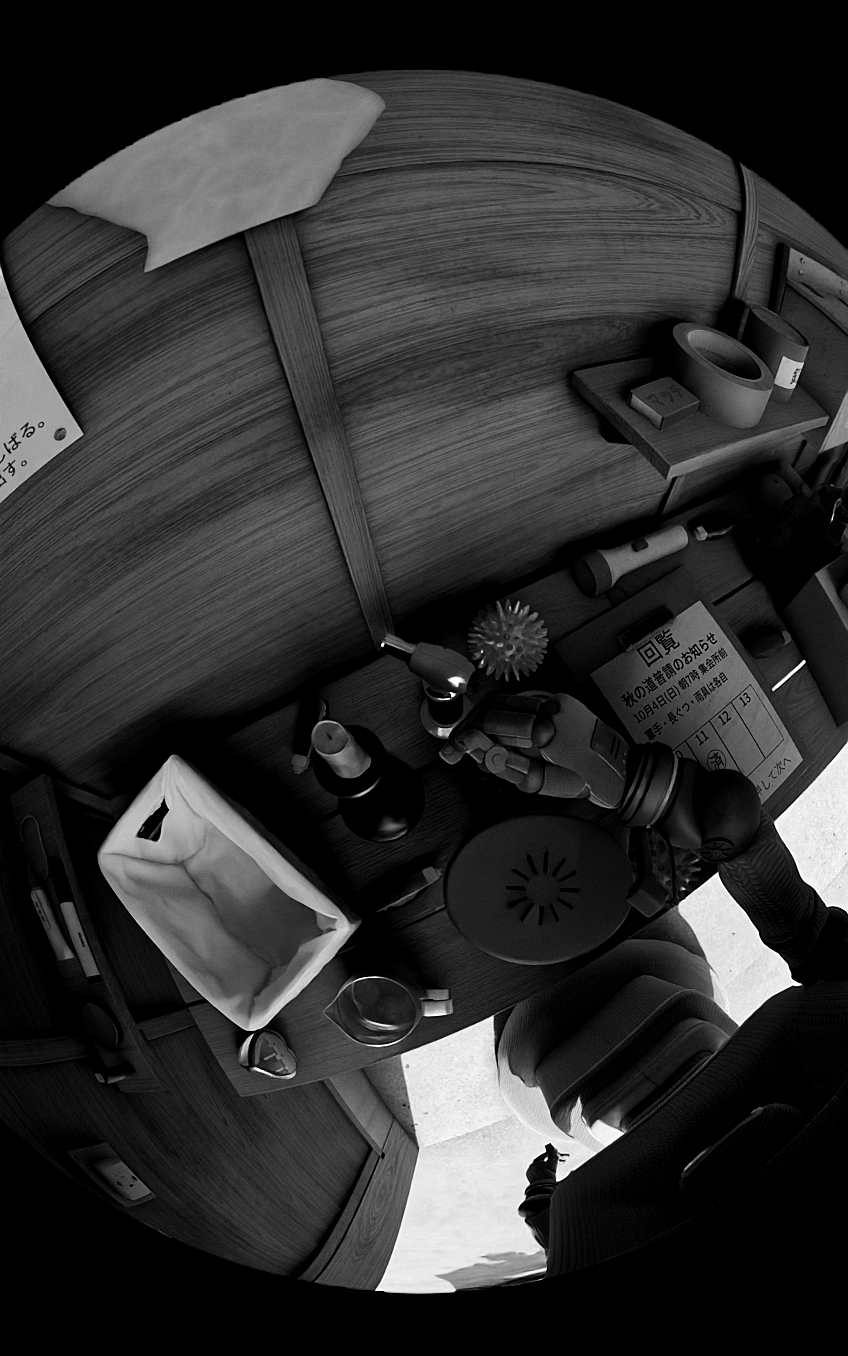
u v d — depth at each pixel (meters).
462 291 0.285
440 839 0.572
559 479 0.544
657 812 0.349
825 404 0.375
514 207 0.225
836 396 0.348
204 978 0.403
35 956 0.364
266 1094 0.613
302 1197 0.417
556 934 0.388
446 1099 0.990
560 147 0.164
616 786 0.358
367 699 0.636
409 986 0.443
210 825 0.559
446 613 0.690
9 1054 0.204
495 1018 1.072
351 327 0.281
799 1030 0.286
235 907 0.544
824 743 0.561
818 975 0.346
